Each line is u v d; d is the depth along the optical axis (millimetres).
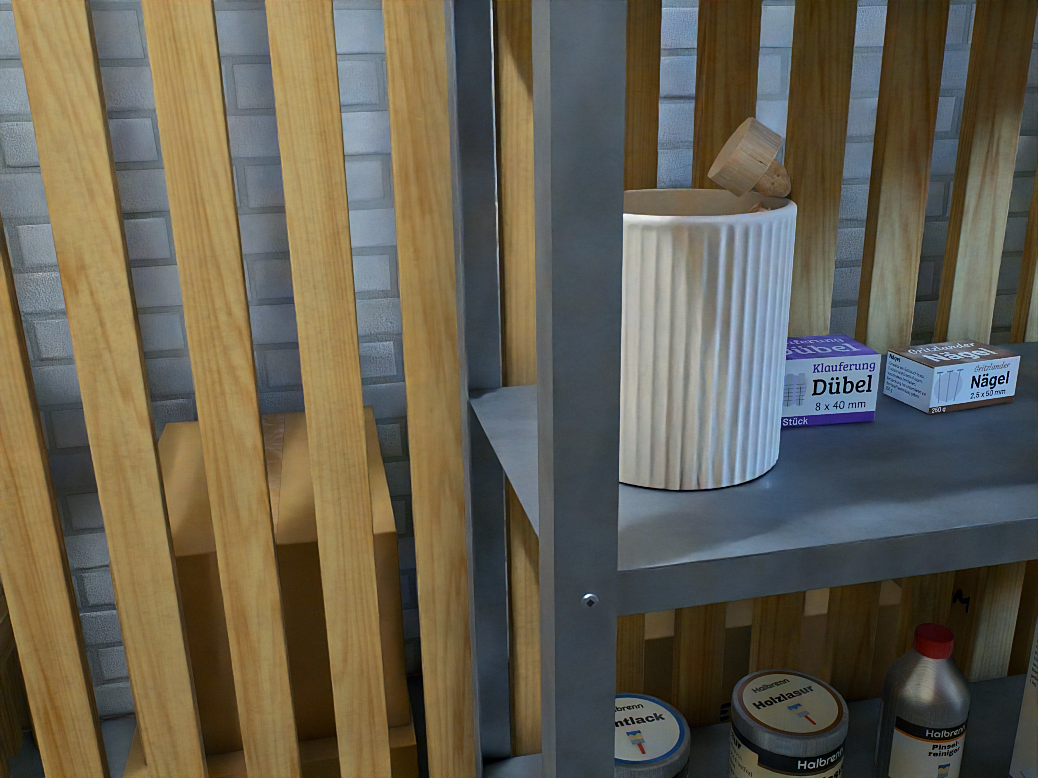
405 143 754
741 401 602
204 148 724
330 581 861
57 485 1714
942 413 745
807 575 548
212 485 809
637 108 785
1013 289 2018
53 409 1673
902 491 609
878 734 898
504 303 814
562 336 466
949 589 1019
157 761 881
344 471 830
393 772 1266
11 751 1696
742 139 606
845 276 1919
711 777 924
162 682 857
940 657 844
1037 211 906
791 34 1739
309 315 781
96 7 1494
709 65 787
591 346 471
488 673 921
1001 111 856
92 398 765
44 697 837
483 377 824
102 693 1859
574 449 487
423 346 810
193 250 746
